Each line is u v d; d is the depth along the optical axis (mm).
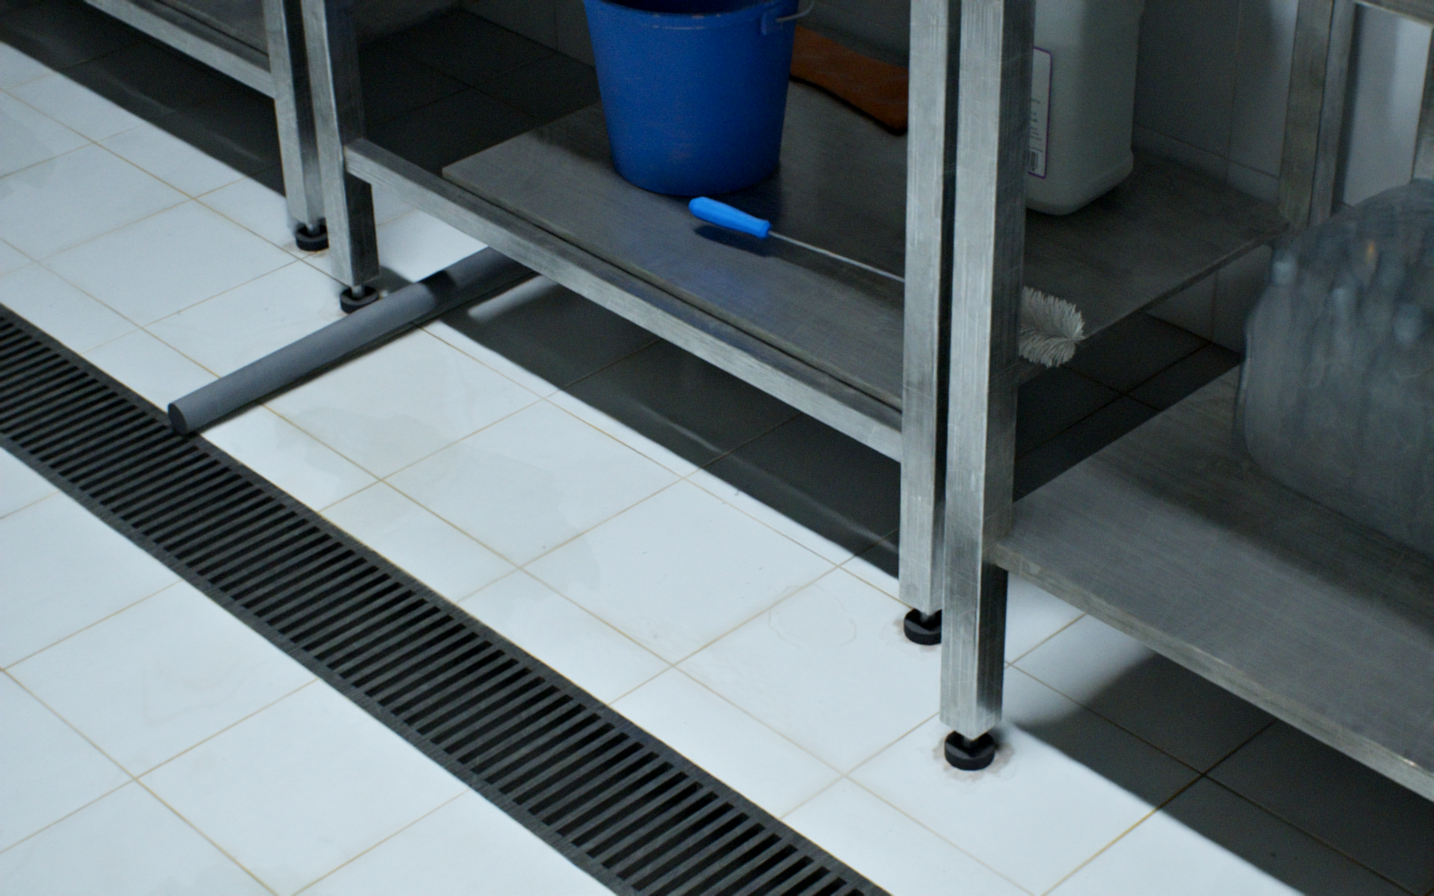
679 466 2541
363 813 2123
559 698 2243
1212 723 2200
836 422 2268
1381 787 2128
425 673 2275
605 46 2489
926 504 2213
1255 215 2497
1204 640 1931
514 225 2533
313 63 2653
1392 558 2013
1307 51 2396
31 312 2813
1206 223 2485
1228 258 2435
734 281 2409
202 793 2148
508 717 2234
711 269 2428
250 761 2181
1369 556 2016
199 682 2271
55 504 2505
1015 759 2165
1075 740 2184
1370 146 2472
